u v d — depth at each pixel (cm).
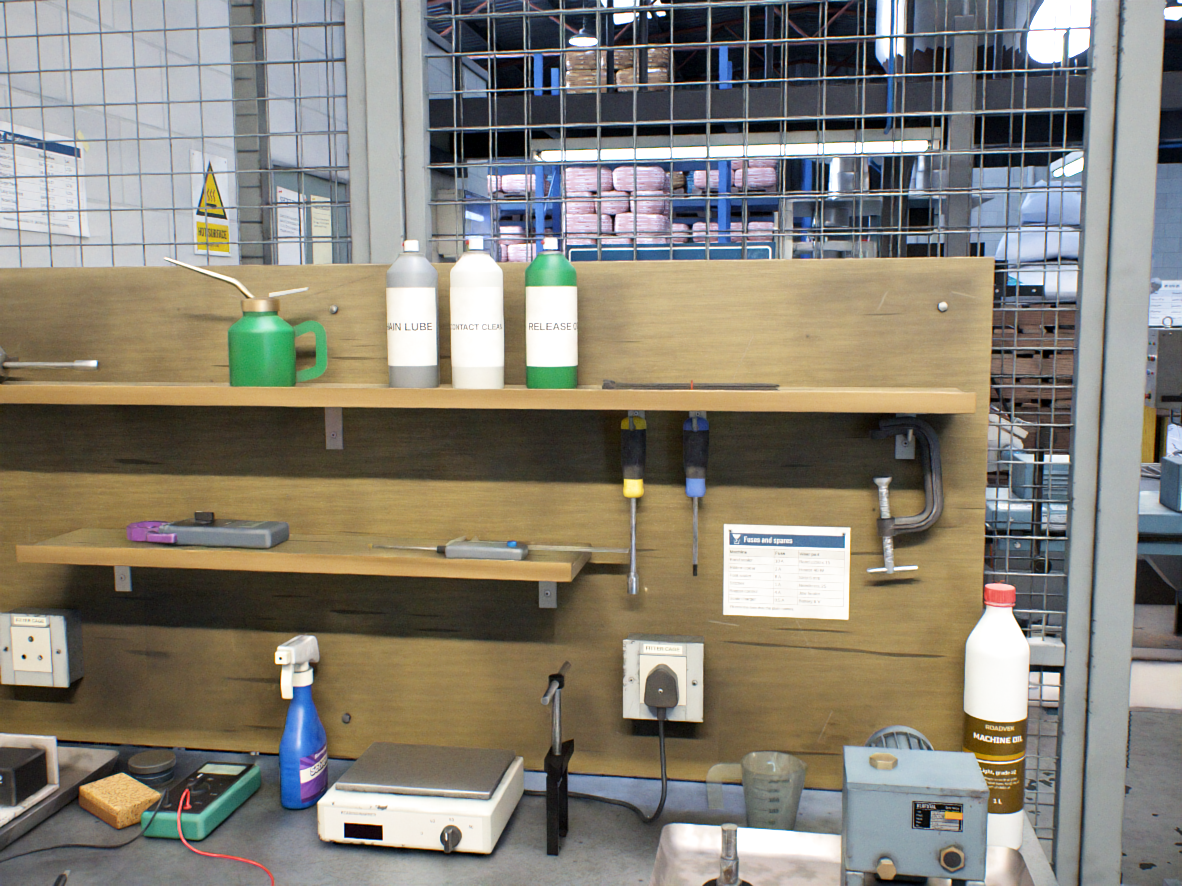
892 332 143.9
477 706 159.0
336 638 161.3
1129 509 148.3
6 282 163.3
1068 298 715.0
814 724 151.4
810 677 150.7
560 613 155.4
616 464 151.7
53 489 165.9
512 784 149.6
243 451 160.3
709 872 135.8
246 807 154.5
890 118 414.3
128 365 161.7
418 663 159.7
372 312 154.8
